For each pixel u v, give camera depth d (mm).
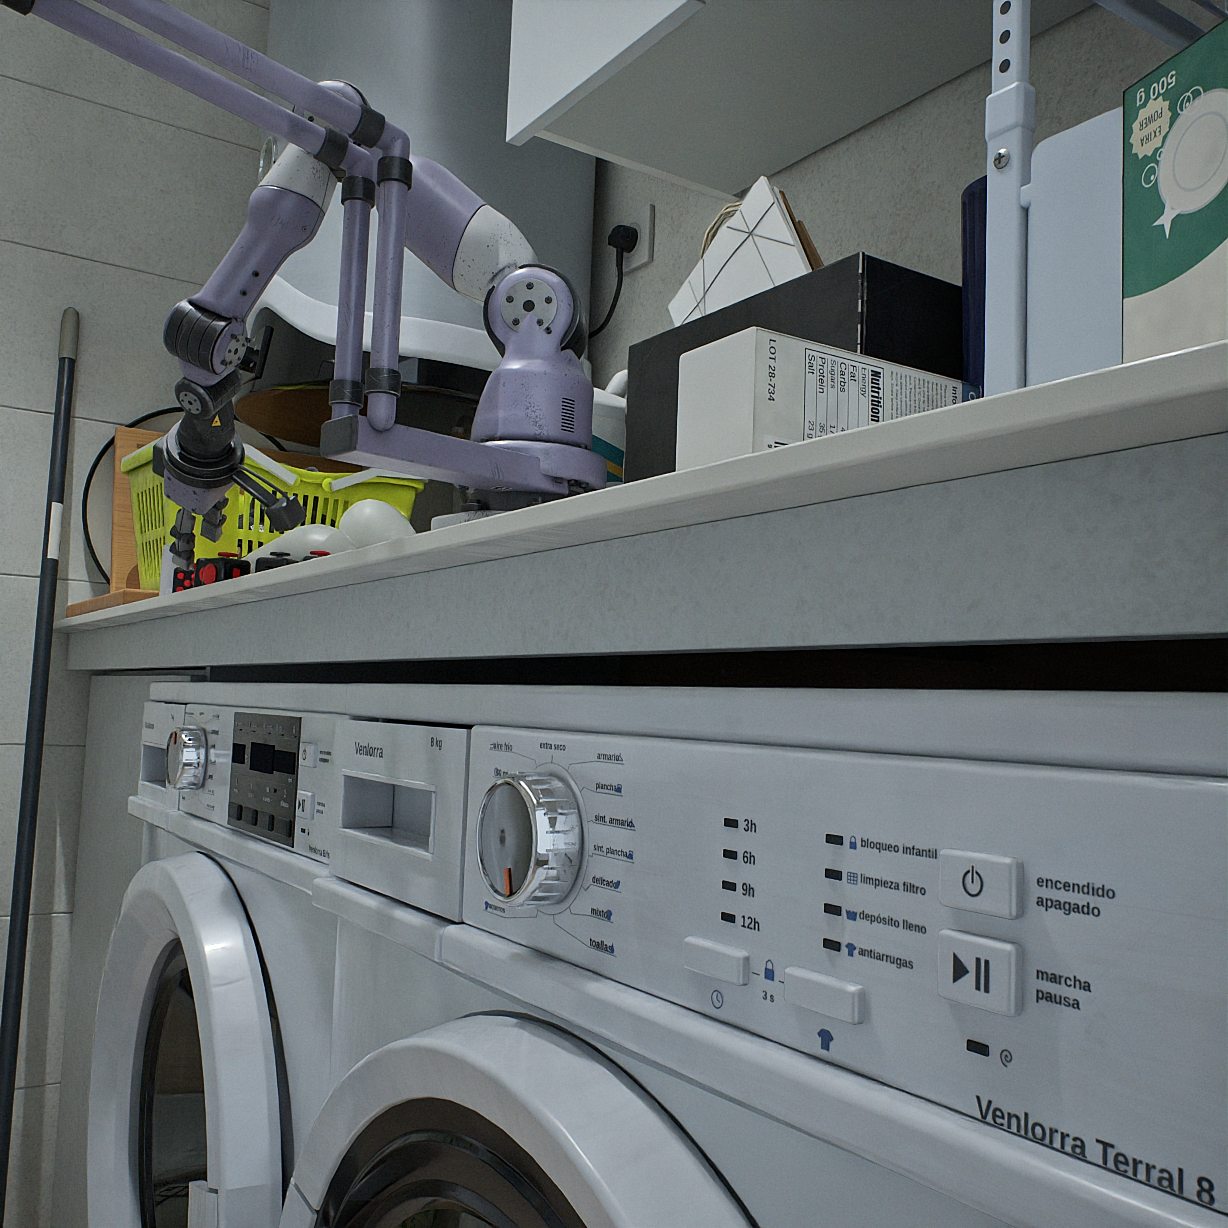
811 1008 387
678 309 1145
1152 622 329
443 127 1594
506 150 1641
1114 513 342
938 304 893
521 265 911
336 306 1569
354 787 756
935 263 1239
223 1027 837
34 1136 1744
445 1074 518
